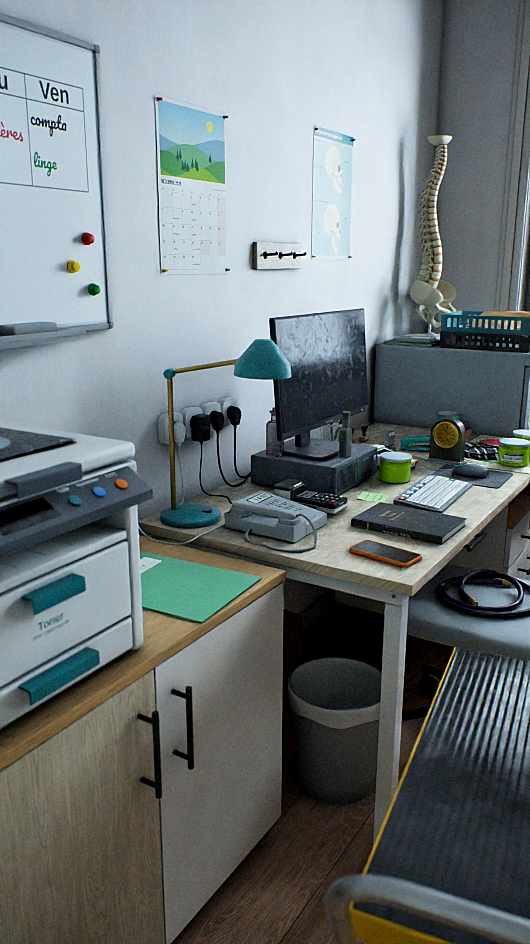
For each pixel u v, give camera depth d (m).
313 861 1.821
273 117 2.272
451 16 3.234
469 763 1.173
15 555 1.153
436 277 3.199
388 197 3.040
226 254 2.166
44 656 1.140
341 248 2.756
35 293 1.597
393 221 3.115
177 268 1.993
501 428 2.906
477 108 3.261
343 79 2.596
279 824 1.941
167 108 1.873
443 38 3.270
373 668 2.105
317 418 2.193
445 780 1.134
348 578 1.648
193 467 2.184
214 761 1.557
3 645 1.069
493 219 3.329
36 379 1.648
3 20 1.435
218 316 2.181
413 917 0.897
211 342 2.170
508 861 0.981
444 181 3.403
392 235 3.127
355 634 2.767
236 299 2.245
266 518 1.872
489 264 3.381
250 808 1.723
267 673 1.698
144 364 1.940
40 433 1.306
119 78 1.726
